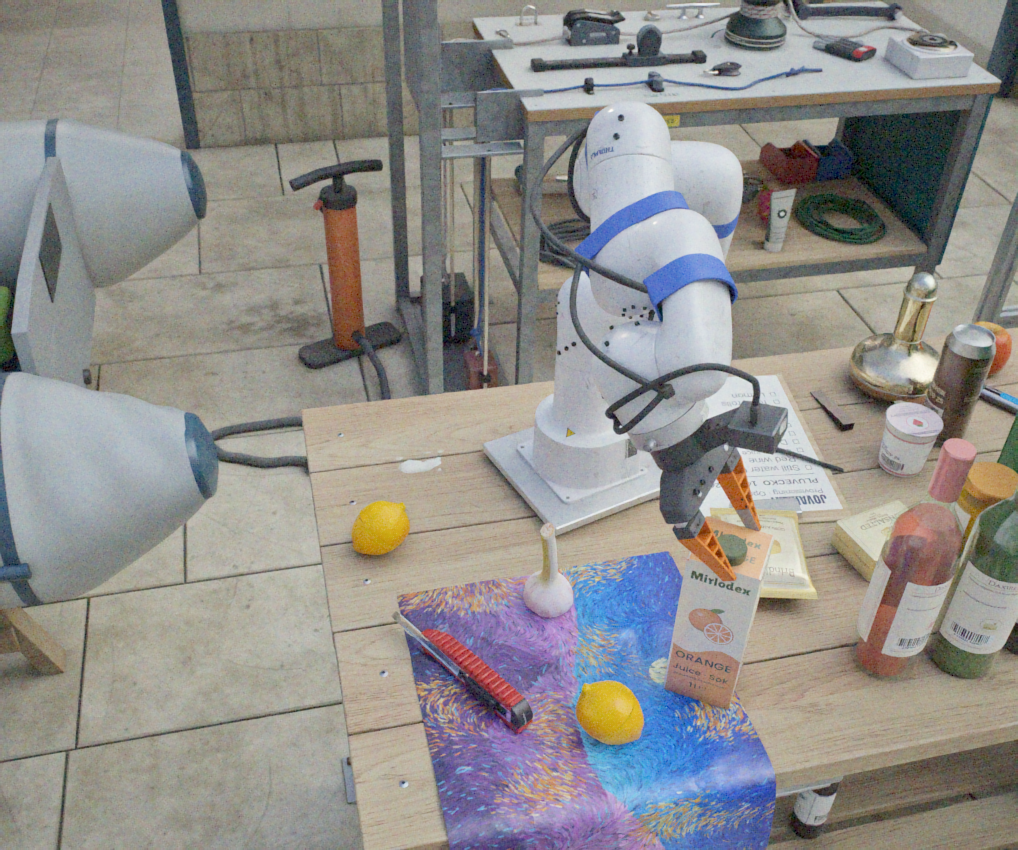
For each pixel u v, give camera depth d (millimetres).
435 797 1066
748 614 1064
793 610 1276
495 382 2892
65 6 5285
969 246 3777
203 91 3996
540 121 2419
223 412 2891
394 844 1026
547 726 1135
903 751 1141
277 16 3916
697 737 1128
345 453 1463
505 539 1348
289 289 3379
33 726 2112
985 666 1195
